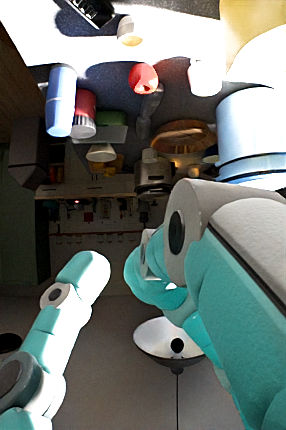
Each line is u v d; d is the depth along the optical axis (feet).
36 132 7.041
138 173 4.023
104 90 1.893
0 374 0.202
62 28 1.137
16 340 5.272
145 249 0.251
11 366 0.208
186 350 2.765
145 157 3.526
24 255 8.557
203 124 2.553
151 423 2.887
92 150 3.010
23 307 8.432
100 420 2.968
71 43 1.271
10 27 1.086
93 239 10.782
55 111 1.408
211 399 3.277
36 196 8.686
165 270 0.177
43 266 9.396
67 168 9.009
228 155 1.969
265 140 1.693
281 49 0.983
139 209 9.741
